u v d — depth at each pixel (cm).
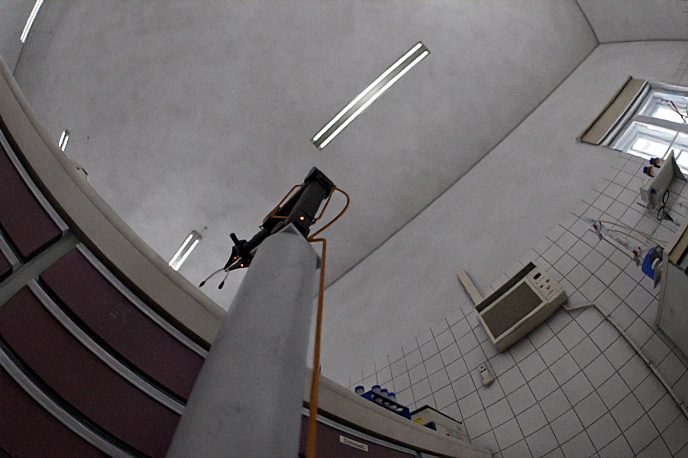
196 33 265.5
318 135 265.2
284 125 315.6
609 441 56.6
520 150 272.6
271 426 18.3
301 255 44.4
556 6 232.2
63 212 37.8
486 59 277.1
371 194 349.6
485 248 224.2
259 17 262.3
